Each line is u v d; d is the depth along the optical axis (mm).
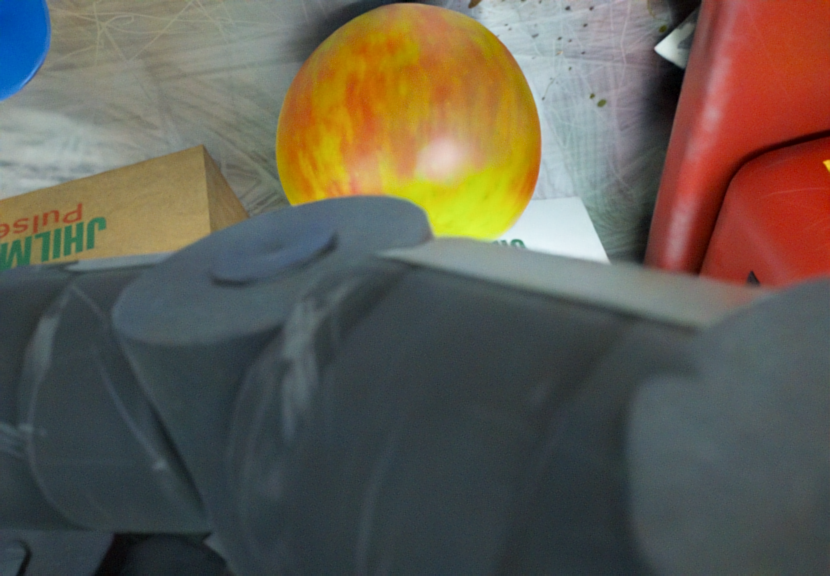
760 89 245
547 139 291
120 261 63
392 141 192
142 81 232
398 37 198
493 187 203
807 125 265
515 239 303
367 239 50
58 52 220
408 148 192
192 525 54
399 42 197
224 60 232
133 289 52
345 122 194
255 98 246
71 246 240
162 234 237
